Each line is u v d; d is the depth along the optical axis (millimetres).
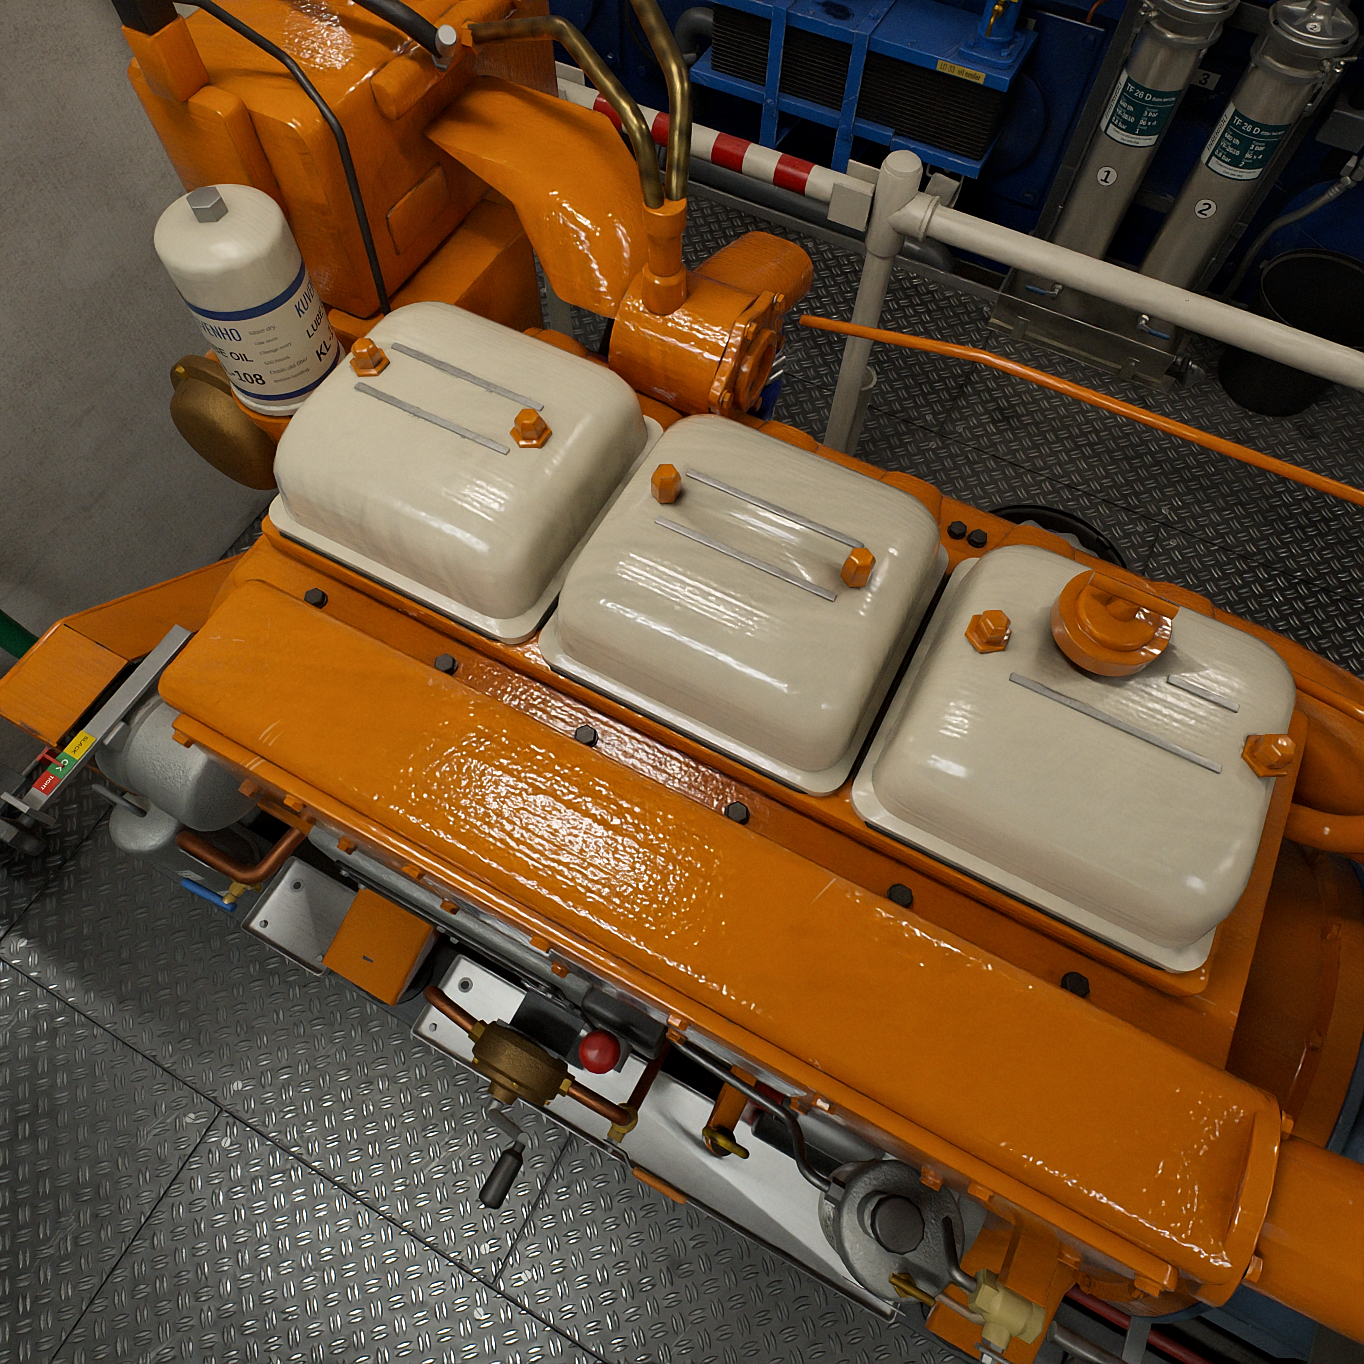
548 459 685
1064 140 2056
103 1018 1444
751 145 1303
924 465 1937
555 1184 1348
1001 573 650
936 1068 549
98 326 1367
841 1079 557
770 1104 827
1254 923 657
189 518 1699
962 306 2144
